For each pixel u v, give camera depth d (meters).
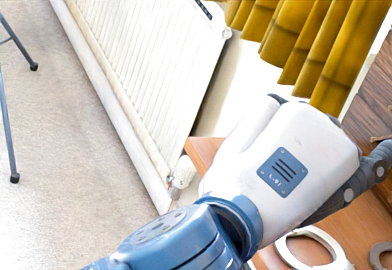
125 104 2.146
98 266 0.582
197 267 0.553
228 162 0.665
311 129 0.695
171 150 1.911
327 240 0.893
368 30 1.146
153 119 2.004
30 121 2.233
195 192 1.926
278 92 1.624
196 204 0.597
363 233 0.943
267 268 0.835
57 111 2.317
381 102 1.013
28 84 2.386
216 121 1.843
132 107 2.107
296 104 0.709
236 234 0.647
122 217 2.017
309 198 0.669
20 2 2.805
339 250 0.885
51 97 2.368
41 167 2.080
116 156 2.226
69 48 2.645
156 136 1.992
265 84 1.666
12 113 2.238
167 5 1.939
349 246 0.913
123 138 2.274
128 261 0.558
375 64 1.027
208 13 1.754
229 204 0.624
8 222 1.871
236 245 0.662
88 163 2.158
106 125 2.338
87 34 2.402
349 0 1.182
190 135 1.953
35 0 2.854
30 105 2.298
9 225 1.864
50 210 1.952
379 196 1.011
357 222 0.959
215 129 1.846
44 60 2.531
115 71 2.217
